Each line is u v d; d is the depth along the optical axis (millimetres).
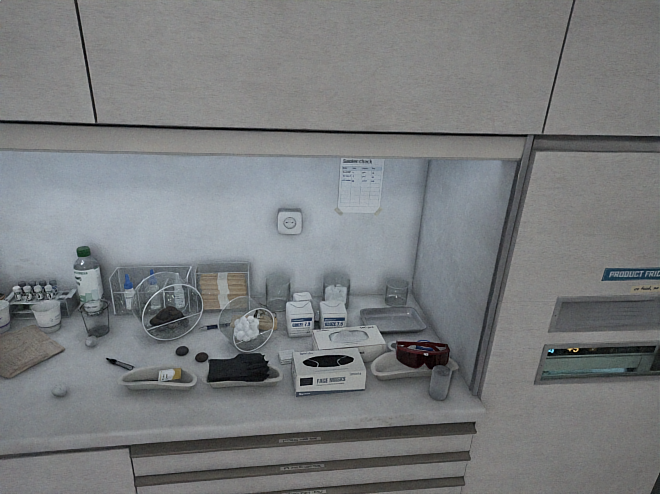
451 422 1164
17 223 1430
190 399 1150
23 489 1110
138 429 1055
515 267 1044
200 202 1476
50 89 773
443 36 817
